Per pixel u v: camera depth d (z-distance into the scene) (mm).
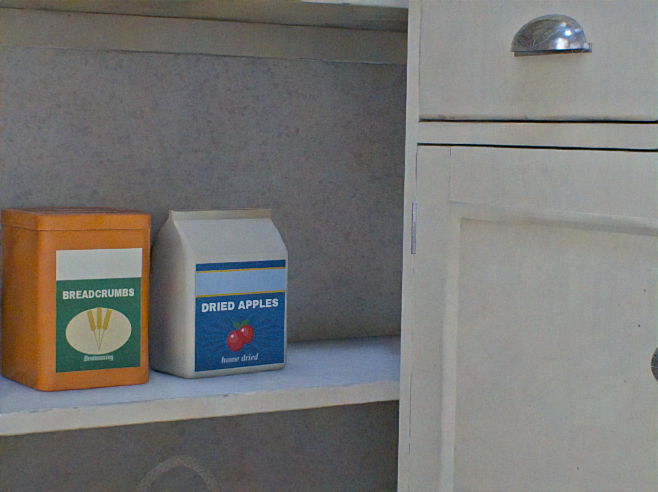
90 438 1697
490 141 1344
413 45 1444
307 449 1846
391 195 1882
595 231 1233
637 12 1173
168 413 1412
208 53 1713
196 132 1737
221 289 1534
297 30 1770
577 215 1239
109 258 1456
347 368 1613
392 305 1895
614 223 1201
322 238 1835
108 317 1460
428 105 1420
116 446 1714
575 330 1257
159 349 1555
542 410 1296
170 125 1719
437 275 1417
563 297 1269
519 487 1326
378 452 1901
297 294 1823
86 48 1638
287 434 1830
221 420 1781
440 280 1413
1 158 1619
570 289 1261
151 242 1718
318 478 1858
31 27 1603
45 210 1488
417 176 1442
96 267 1449
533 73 1285
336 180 1839
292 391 1480
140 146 1702
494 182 1339
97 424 1375
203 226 1545
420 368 1445
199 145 1740
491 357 1357
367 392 1526
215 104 1747
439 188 1411
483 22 1344
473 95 1359
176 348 1530
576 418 1258
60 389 1439
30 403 1373
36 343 1436
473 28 1357
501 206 1328
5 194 1624
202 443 1771
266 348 1576
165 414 1410
